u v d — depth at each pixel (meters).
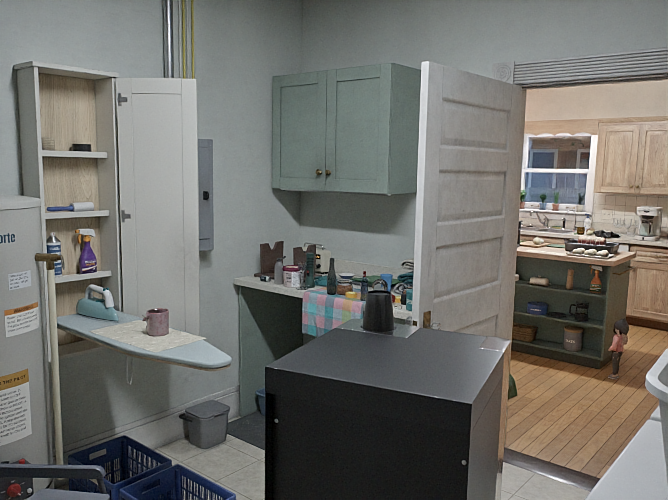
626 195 6.772
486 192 2.911
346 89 3.426
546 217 7.268
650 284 6.153
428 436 0.987
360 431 1.040
